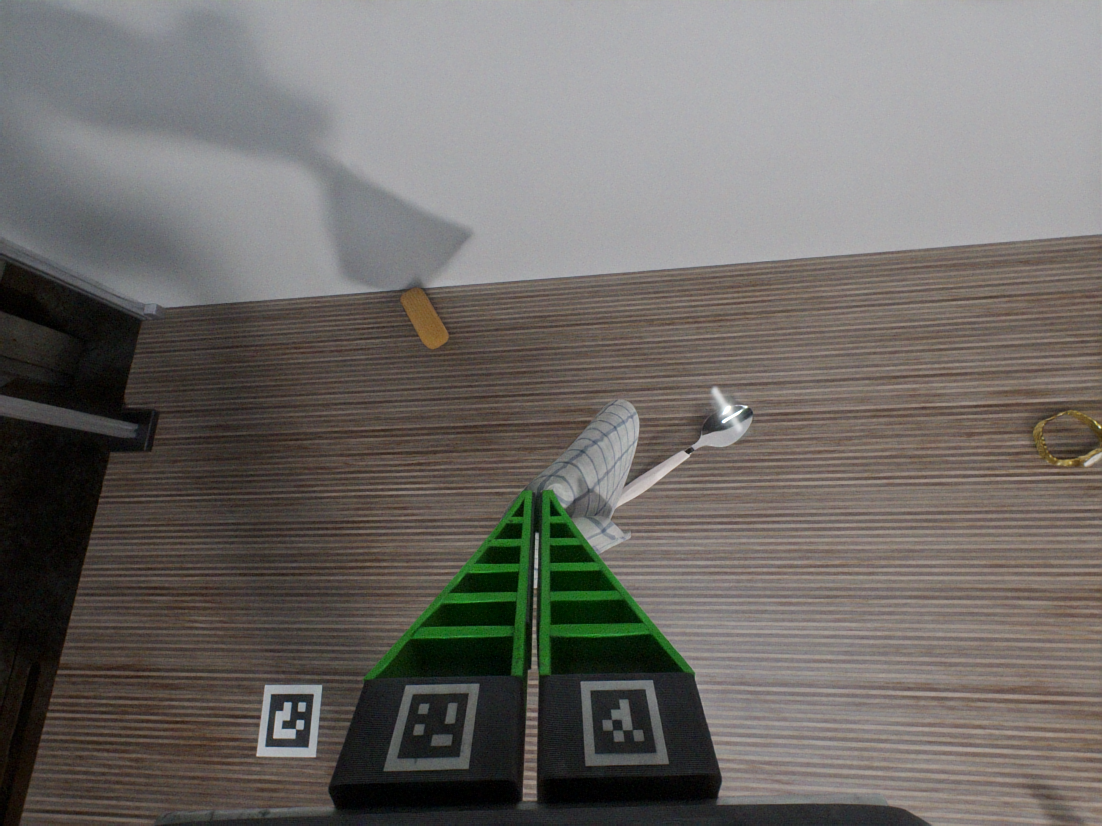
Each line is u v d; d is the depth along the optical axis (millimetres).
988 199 535
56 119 418
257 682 594
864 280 627
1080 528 524
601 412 336
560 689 115
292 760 566
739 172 488
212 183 495
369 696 114
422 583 600
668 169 483
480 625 145
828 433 583
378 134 436
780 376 609
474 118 421
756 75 384
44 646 1574
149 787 579
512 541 163
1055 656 497
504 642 131
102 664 626
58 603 1607
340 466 655
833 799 104
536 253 626
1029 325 586
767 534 563
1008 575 521
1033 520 532
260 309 739
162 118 418
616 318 659
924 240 609
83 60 367
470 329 683
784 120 427
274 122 423
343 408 677
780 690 521
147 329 757
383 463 648
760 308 636
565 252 624
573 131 435
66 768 597
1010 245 614
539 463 620
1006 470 548
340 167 475
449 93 396
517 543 162
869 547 545
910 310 609
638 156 466
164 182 493
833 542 551
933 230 589
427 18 339
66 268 644
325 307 725
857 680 514
